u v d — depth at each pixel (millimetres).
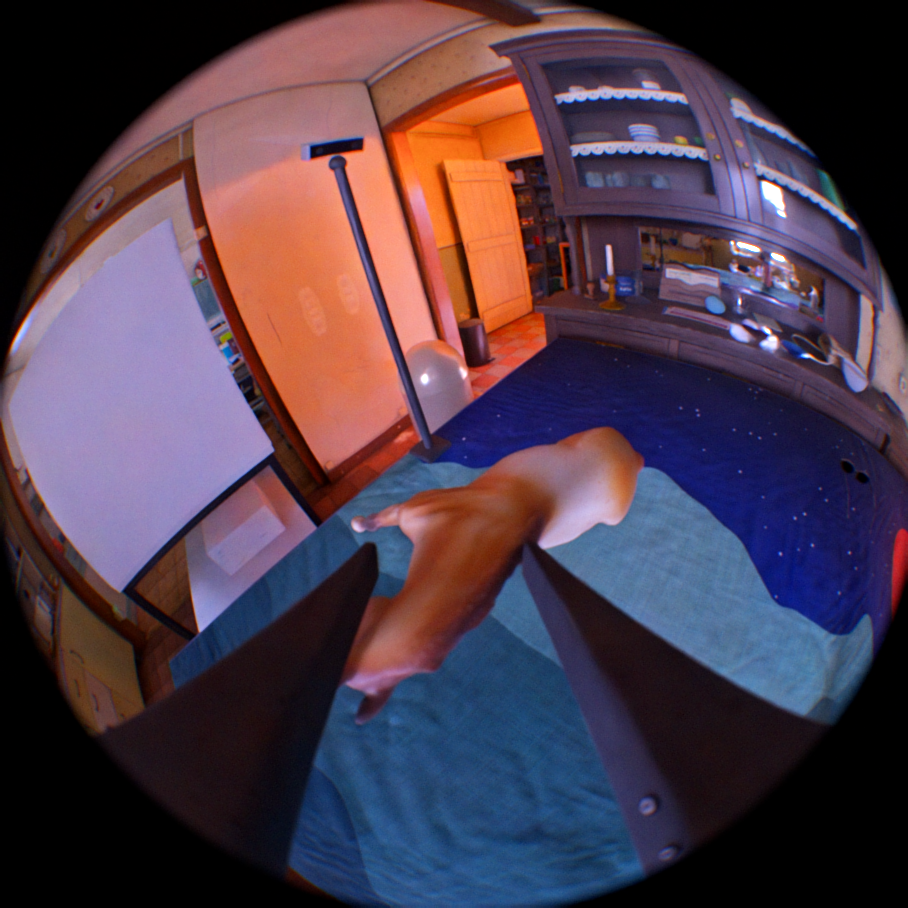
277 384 1486
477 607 76
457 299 3106
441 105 912
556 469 131
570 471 131
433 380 1329
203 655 326
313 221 1255
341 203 1308
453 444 609
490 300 3238
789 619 186
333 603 58
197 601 1094
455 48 498
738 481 371
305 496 1917
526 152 2204
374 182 1368
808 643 138
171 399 679
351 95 884
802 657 132
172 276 540
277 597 411
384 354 1924
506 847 108
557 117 552
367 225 1483
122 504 594
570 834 106
